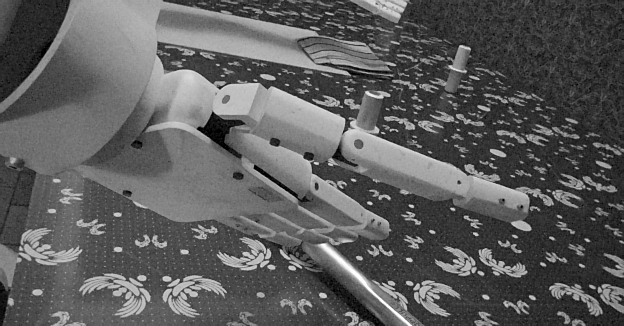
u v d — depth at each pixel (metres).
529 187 0.679
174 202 0.289
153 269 0.387
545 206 0.640
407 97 0.890
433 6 1.472
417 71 1.054
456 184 0.242
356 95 0.837
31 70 0.241
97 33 0.195
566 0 1.059
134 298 0.358
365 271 0.444
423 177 0.237
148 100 0.224
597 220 0.639
